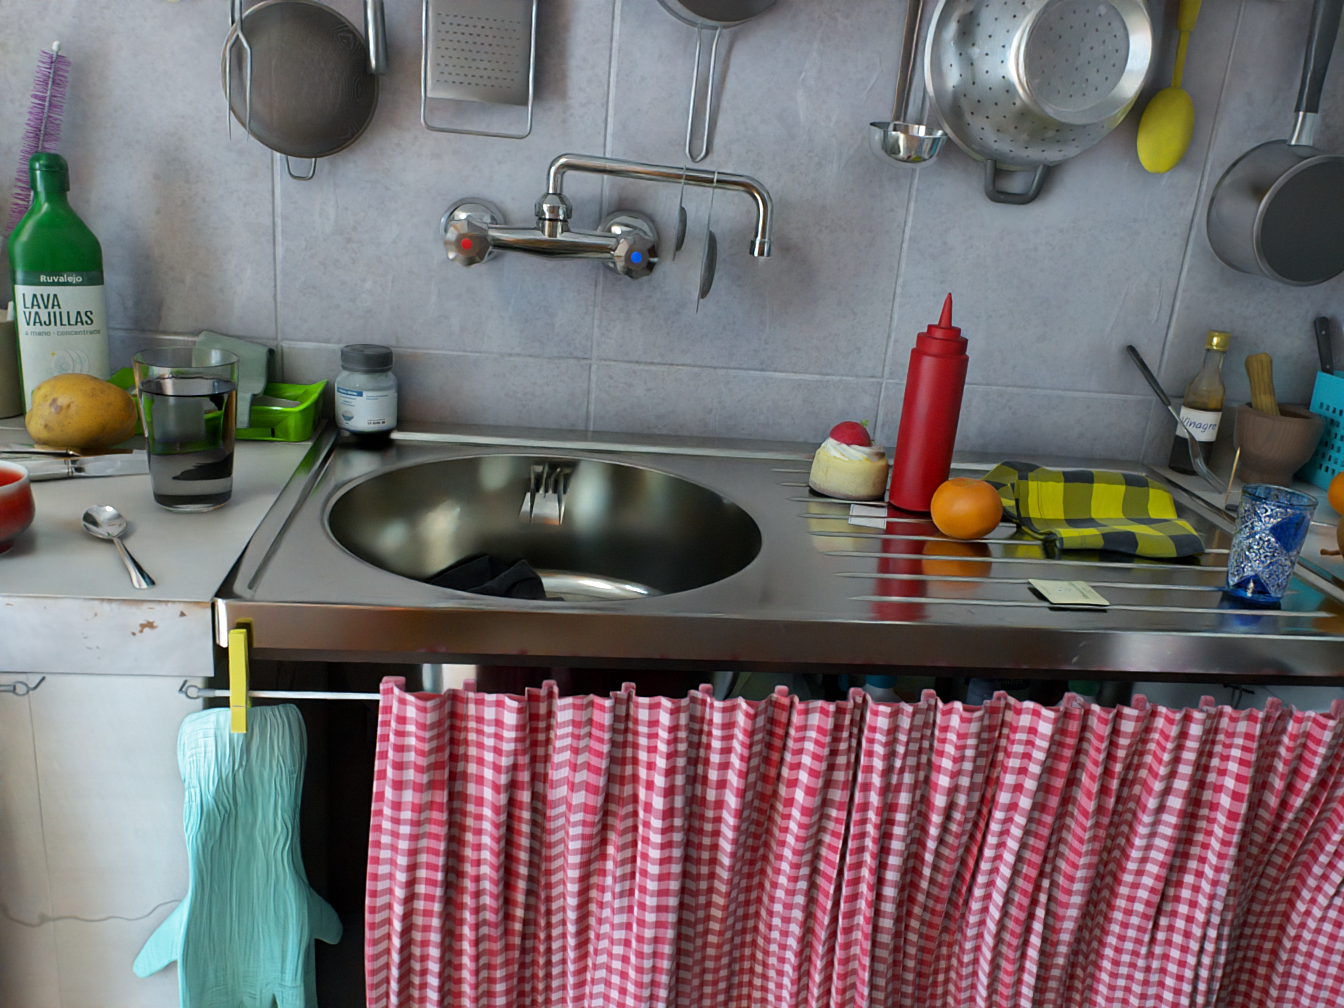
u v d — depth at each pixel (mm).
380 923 840
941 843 889
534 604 819
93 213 1150
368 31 1087
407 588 845
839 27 1178
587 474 1217
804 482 1184
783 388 1297
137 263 1171
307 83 1135
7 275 1160
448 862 842
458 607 803
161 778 822
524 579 1207
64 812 821
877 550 1015
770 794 854
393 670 904
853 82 1197
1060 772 865
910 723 835
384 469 1112
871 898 869
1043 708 845
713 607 863
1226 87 1246
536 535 1233
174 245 1169
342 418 1182
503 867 837
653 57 1166
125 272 1172
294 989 873
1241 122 1261
